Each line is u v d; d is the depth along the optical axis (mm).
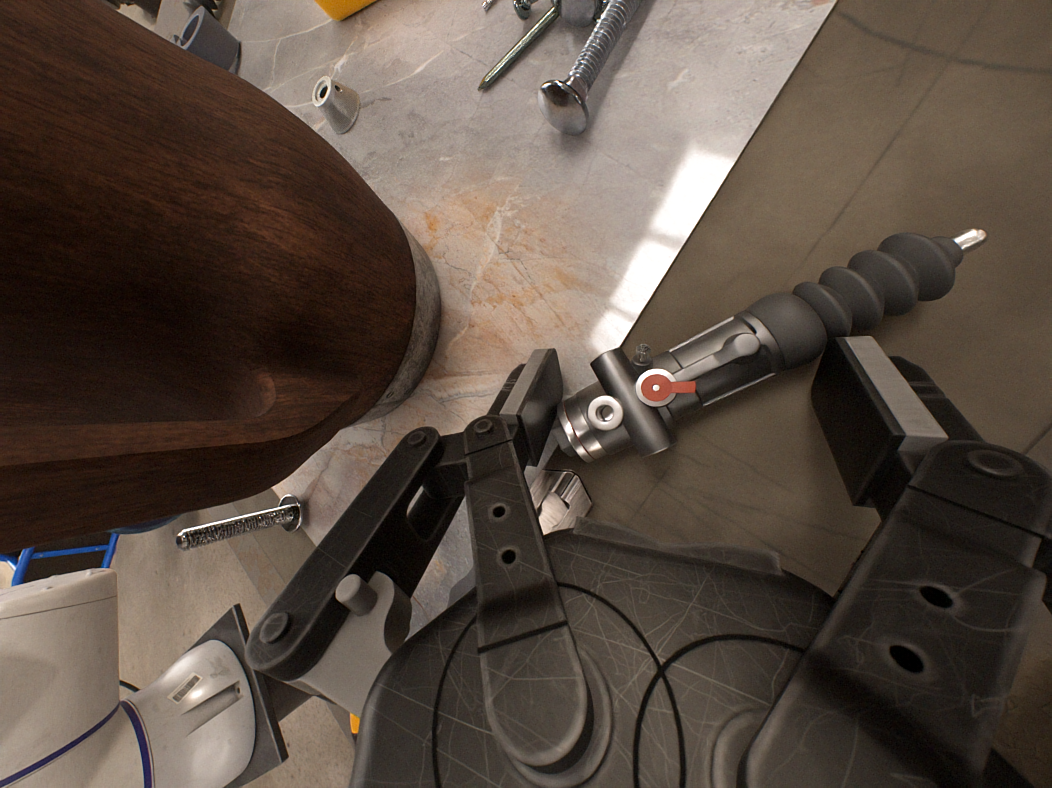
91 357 74
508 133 151
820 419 91
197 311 80
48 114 60
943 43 93
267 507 226
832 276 89
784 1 107
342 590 65
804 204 105
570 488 120
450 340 161
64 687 385
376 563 75
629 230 126
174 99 76
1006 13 88
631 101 127
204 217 78
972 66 90
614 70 131
